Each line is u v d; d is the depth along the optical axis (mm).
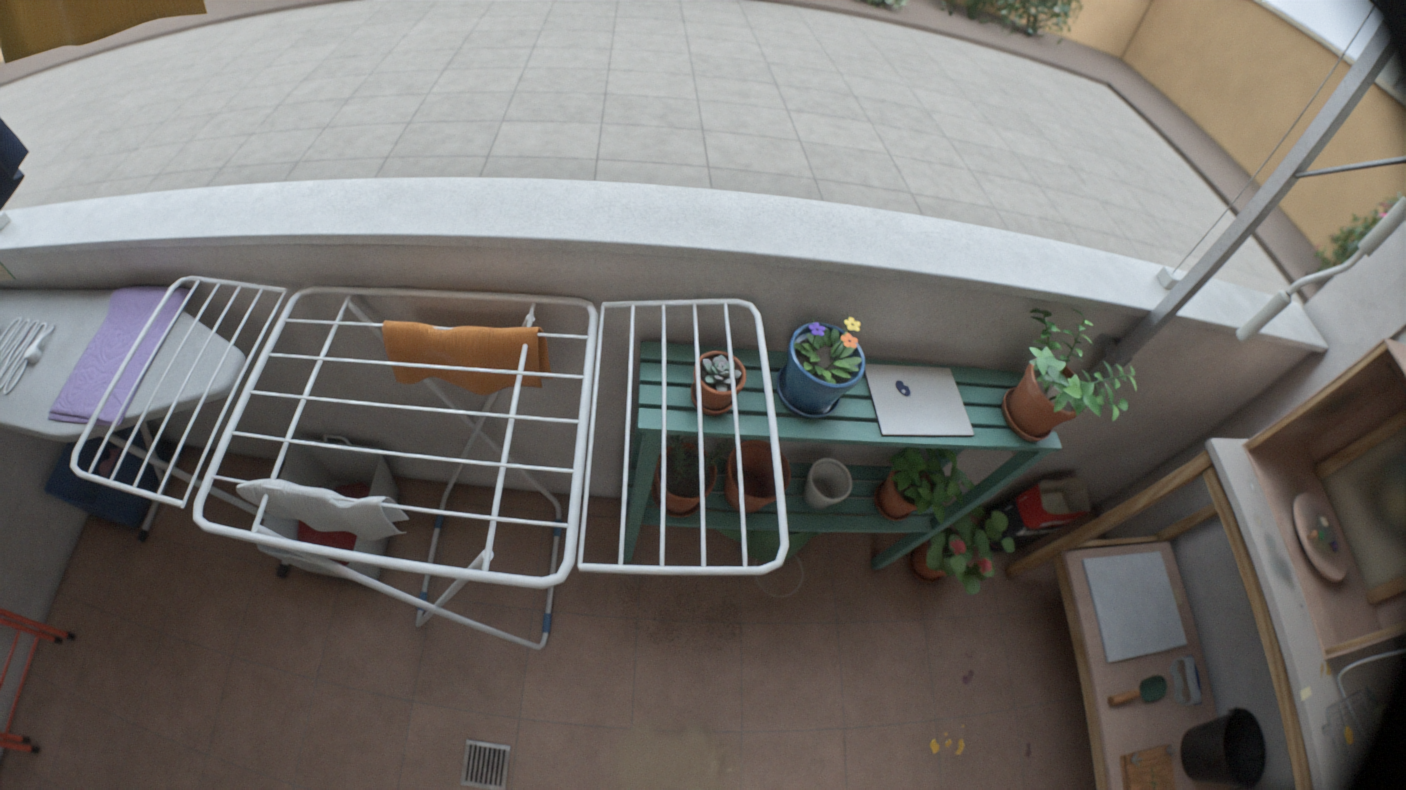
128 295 919
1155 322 715
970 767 1096
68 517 1441
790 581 1460
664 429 709
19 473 1244
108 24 362
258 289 888
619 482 1534
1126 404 666
